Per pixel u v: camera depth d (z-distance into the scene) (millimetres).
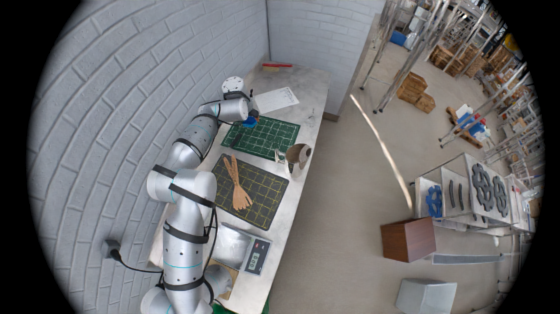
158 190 293
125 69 308
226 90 553
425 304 957
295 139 913
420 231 1059
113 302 278
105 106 285
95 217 292
